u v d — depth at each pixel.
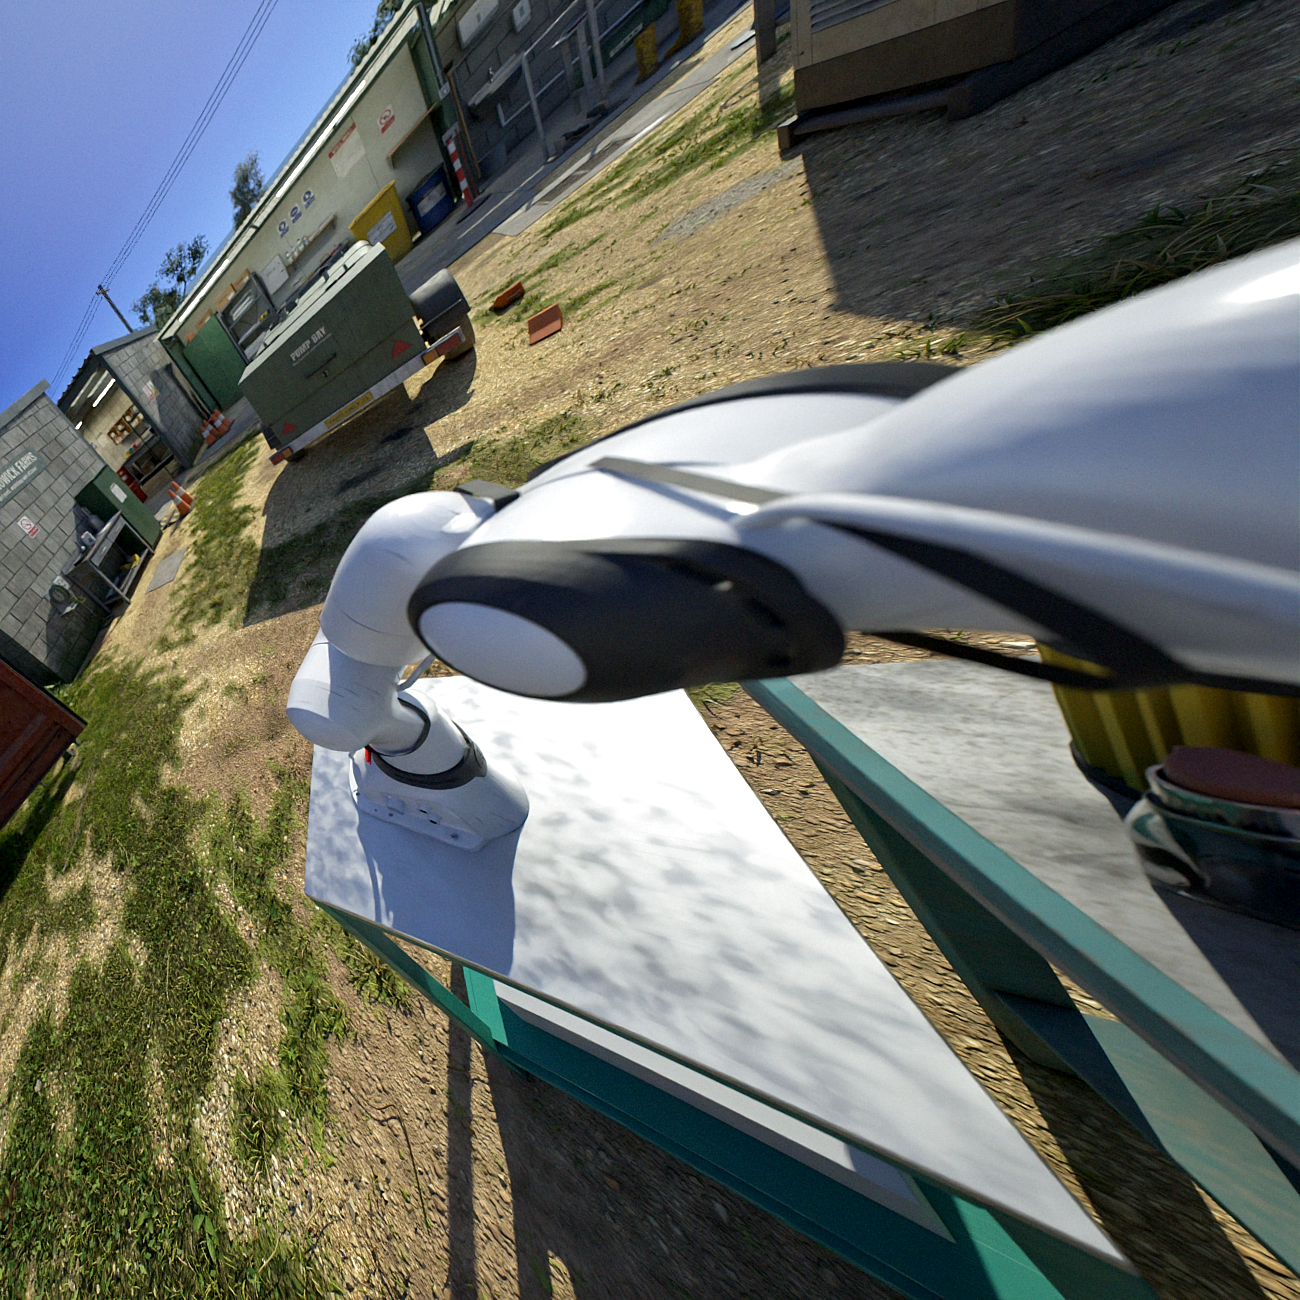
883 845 0.531
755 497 0.167
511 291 3.027
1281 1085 0.280
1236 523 0.123
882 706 0.436
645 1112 0.715
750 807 0.469
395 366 2.556
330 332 2.540
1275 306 0.122
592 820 0.523
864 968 0.394
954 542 0.133
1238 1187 0.536
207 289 8.237
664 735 0.535
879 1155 0.371
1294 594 0.113
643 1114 0.715
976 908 0.548
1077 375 0.133
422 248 6.064
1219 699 0.300
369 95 6.234
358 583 0.346
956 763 0.401
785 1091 0.383
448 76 5.461
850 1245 0.621
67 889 2.123
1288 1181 0.531
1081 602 0.134
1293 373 0.118
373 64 5.479
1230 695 0.298
